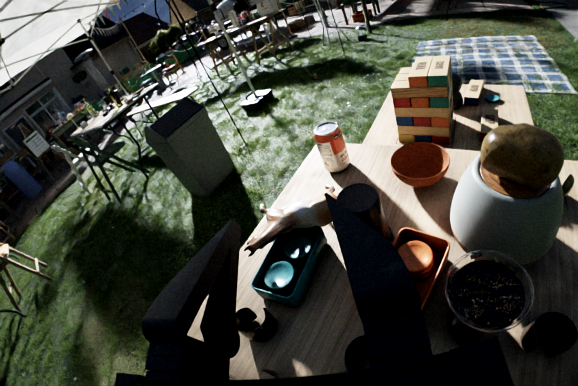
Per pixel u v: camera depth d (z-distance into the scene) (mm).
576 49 1576
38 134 4863
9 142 7349
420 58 799
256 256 551
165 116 1640
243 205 1704
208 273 124
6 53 2585
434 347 308
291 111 2462
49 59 8608
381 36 3385
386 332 75
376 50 2979
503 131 246
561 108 1219
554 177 218
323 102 2371
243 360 396
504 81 1607
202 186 1832
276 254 508
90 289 1685
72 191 3757
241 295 494
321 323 399
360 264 90
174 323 96
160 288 1443
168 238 1762
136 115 5990
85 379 1127
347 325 381
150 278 1536
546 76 1476
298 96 2692
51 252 2430
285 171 1802
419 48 2599
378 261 87
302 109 2419
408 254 388
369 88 2262
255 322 441
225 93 3885
